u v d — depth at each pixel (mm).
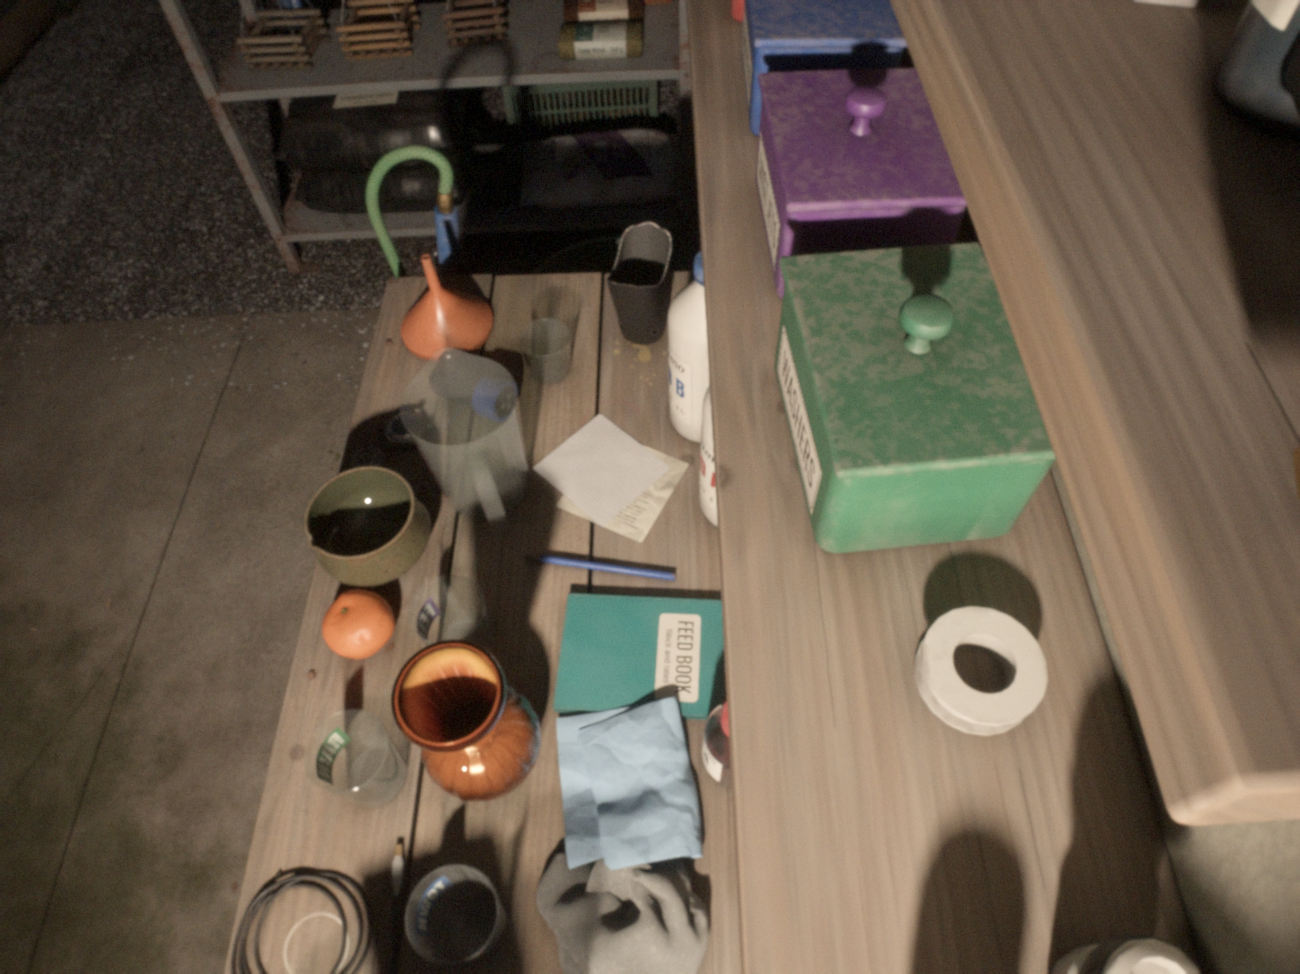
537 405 989
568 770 744
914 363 365
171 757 1621
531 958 662
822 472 368
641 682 780
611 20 2016
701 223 542
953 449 338
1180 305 140
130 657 1745
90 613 1807
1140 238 150
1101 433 128
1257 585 110
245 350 2249
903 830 327
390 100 2142
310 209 2366
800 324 380
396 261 1195
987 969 298
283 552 1883
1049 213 155
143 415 2130
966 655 368
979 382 358
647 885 656
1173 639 110
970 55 187
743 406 451
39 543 1915
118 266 2482
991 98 177
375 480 861
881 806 333
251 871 703
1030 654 351
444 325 1019
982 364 363
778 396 455
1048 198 157
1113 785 333
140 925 1445
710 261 517
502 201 2318
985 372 361
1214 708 102
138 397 2166
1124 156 165
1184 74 182
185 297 2384
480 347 1045
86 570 1870
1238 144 167
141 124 2933
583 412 981
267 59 1958
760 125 517
